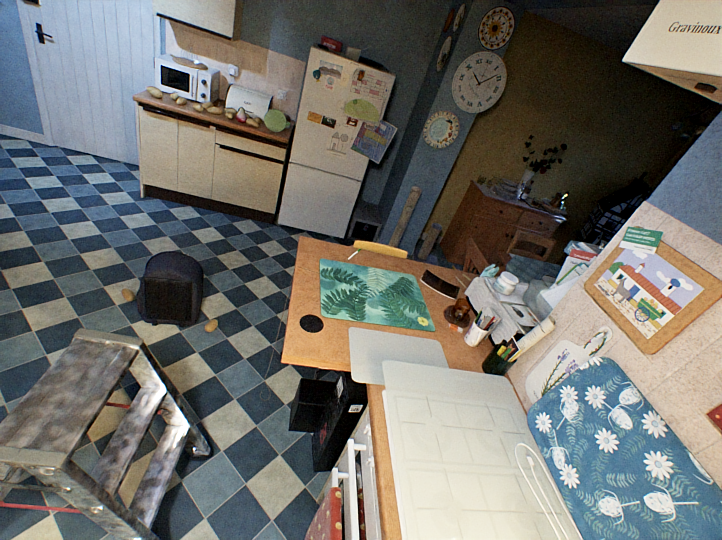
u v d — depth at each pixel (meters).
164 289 1.981
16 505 1.047
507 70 3.255
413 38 3.149
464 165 3.775
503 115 3.494
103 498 0.984
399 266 1.832
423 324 1.492
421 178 3.348
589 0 1.845
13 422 0.909
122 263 2.480
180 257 2.052
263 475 1.665
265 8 2.941
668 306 0.871
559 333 1.202
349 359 1.221
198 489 1.542
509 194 3.661
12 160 3.060
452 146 3.186
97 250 2.507
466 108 2.980
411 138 3.357
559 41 3.147
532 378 1.269
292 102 3.378
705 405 0.778
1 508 1.309
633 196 3.630
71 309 2.065
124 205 3.027
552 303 1.466
